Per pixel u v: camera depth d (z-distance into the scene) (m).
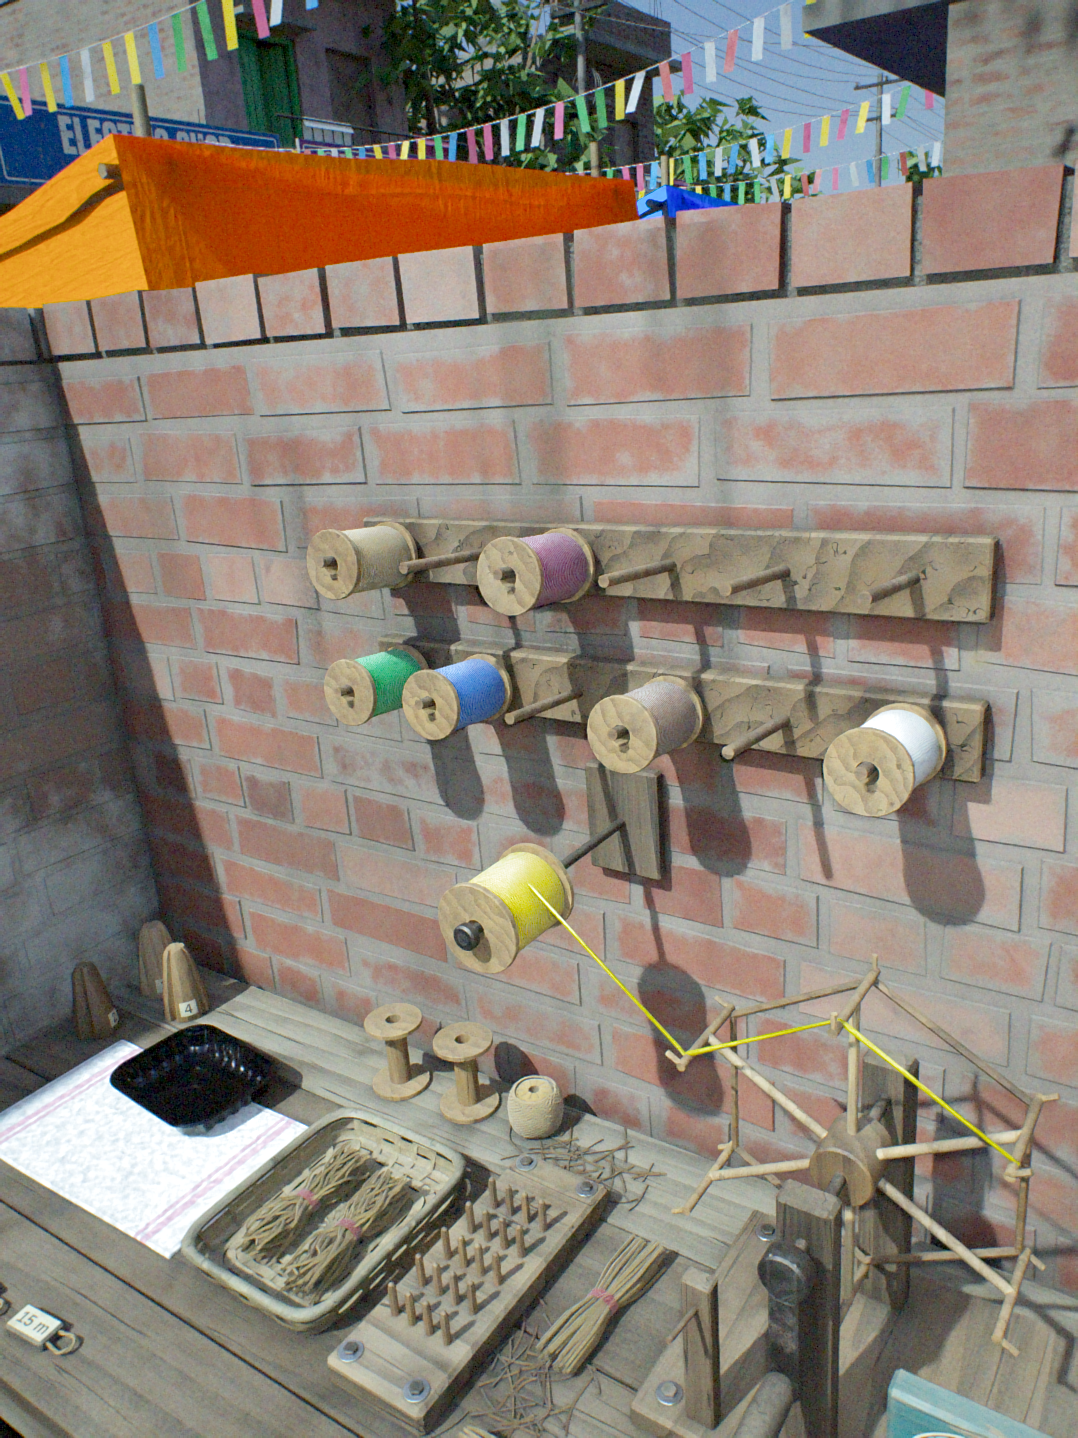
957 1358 1.104
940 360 1.009
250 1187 1.401
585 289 1.187
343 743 1.629
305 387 1.459
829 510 1.111
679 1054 1.442
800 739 1.172
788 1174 1.400
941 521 1.053
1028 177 0.930
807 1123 1.026
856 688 1.134
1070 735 1.045
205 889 1.953
